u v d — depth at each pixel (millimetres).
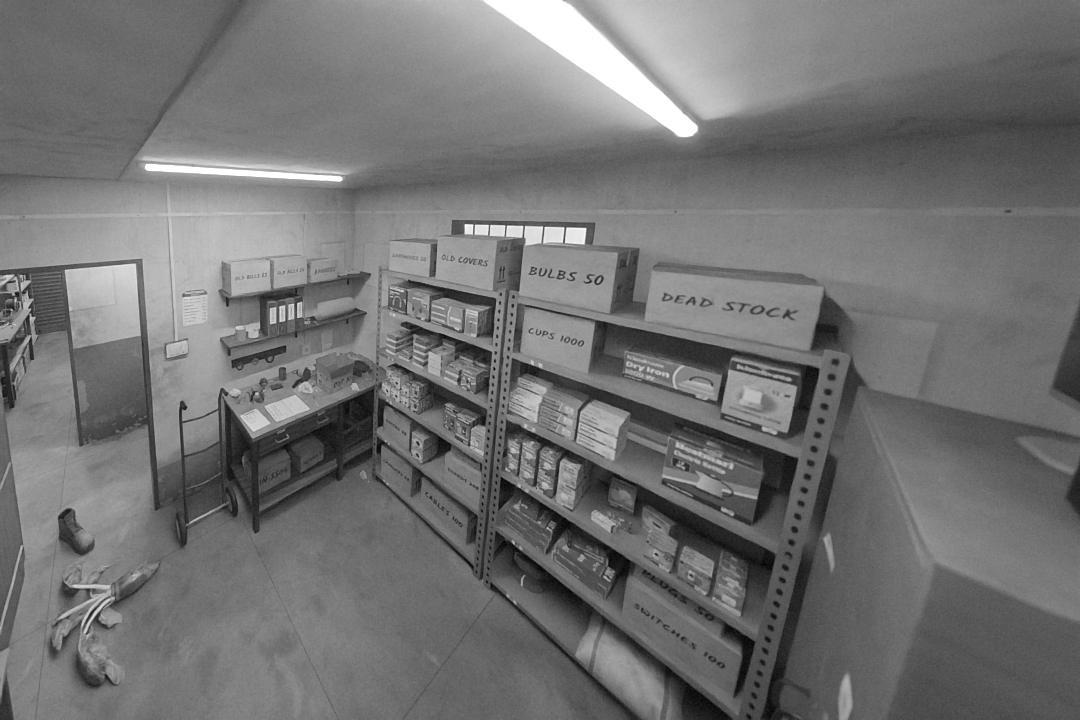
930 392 1026
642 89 496
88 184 1968
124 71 477
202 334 2483
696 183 1392
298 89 554
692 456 1215
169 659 1624
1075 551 465
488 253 1791
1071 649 391
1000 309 937
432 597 1873
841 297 1138
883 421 749
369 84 535
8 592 1726
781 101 642
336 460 2683
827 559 864
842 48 427
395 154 1216
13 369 3843
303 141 972
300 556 2102
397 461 2495
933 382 1021
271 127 805
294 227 2845
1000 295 936
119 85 529
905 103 662
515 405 1734
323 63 457
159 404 2360
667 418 1517
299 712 1449
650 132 897
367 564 2051
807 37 399
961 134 960
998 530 496
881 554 597
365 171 1746
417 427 2440
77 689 1525
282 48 414
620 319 1332
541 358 1618
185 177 1967
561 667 1583
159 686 1532
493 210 2097
